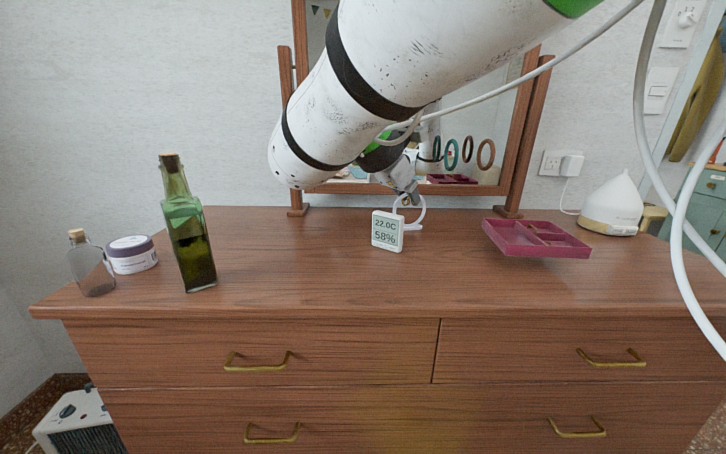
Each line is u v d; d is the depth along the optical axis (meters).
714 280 0.487
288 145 0.317
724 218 1.450
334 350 0.450
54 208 0.823
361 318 0.426
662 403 0.528
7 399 0.930
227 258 0.520
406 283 0.456
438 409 0.514
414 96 0.194
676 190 1.884
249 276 0.464
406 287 0.445
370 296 0.421
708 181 1.518
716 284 0.475
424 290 0.438
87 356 0.438
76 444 0.793
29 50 0.671
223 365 0.455
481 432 0.545
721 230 1.461
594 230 0.683
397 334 0.441
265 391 0.481
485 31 0.133
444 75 0.167
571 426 0.547
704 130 1.734
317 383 0.478
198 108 0.732
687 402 0.530
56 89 0.705
